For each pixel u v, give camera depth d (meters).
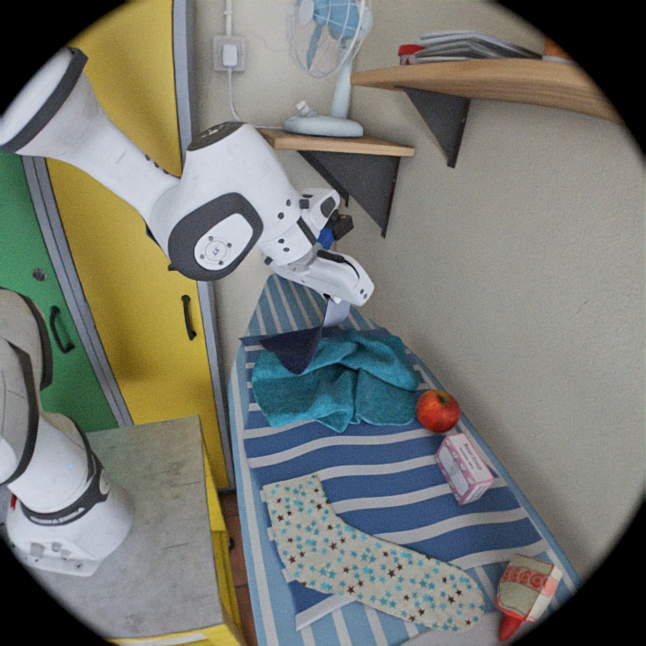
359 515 0.404
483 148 0.484
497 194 0.473
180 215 0.334
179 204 0.336
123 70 0.452
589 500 0.359
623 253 0.308
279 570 0.345
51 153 0.274
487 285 0.517
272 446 0.477
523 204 0.430
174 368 0.818
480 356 0.547
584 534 0.361
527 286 0.442
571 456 0.388
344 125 0.676
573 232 0.364
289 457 0.466
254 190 0.351
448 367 0.635
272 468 0.449
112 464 0.574
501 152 0.452
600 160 0.314
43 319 0.360
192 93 0.611
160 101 0.494
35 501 0.345
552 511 0.415
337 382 0.560
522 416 0.468
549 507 0.421
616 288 0.321
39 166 0.492
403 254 0.754
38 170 0.495
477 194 0.513
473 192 0.521
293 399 0.536
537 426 0.442
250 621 0.913
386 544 0.373
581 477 0.373
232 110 0.816
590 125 0.314
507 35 0.388
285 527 0.383
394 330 0.829
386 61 0.712
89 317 0.678
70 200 0.540
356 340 0.644
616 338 0.326
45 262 0.586
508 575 0.325
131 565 0.441
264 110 0.892
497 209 0.477
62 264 0.599
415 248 0.704
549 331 0.414
